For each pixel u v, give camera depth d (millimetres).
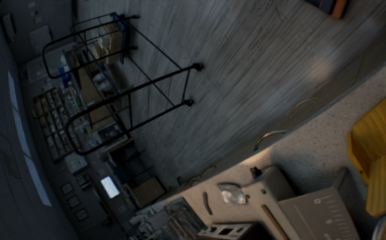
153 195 4382
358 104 199
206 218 793
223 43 1480
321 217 246
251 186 357
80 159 4426
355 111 206
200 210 795
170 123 2807
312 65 1022
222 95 1766
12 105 3299
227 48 1475
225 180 539
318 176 297
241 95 1594
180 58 1981
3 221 1177
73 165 4294
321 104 490
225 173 523
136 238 2656
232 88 1636
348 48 791
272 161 373
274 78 1284
